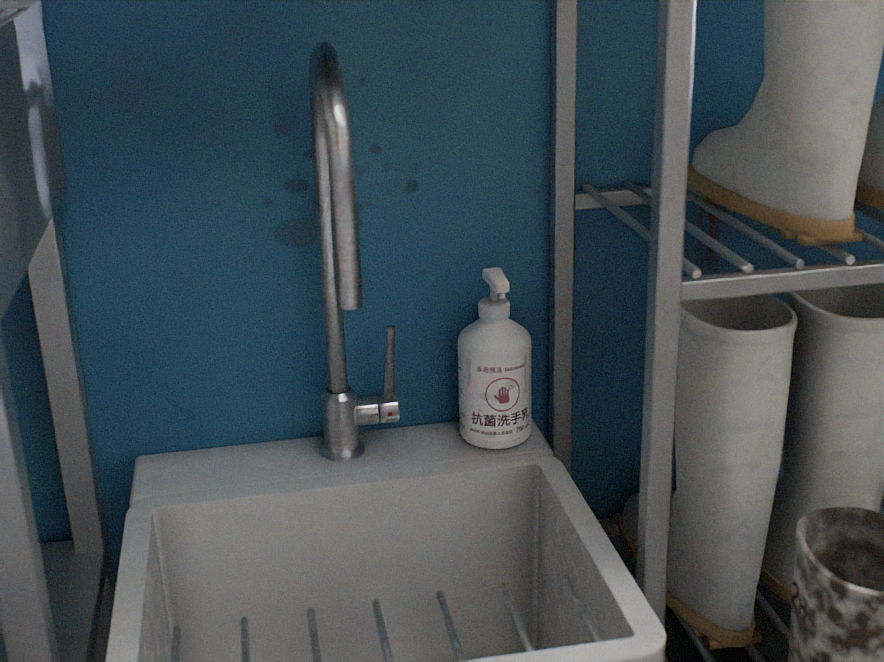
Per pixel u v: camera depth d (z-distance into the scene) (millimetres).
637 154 1364
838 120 1050
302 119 1276
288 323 1357
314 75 1161
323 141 1222
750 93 1363
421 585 1351
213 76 1242
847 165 1062
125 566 1146
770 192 1129
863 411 1160
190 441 1387
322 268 1277
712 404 1146
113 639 1034
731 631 1232
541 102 1320
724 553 1203
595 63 1315
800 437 1222
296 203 1308
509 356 1313
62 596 1264
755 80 1359
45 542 1398
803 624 1050
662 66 966
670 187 996
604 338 1441
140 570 1138
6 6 1107
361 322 1374
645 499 1112
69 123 1232
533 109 1321
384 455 1353
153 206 1279
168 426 1375
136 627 1050
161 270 1307
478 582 1364
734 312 1240
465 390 1346
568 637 1252
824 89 1043
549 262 1391
